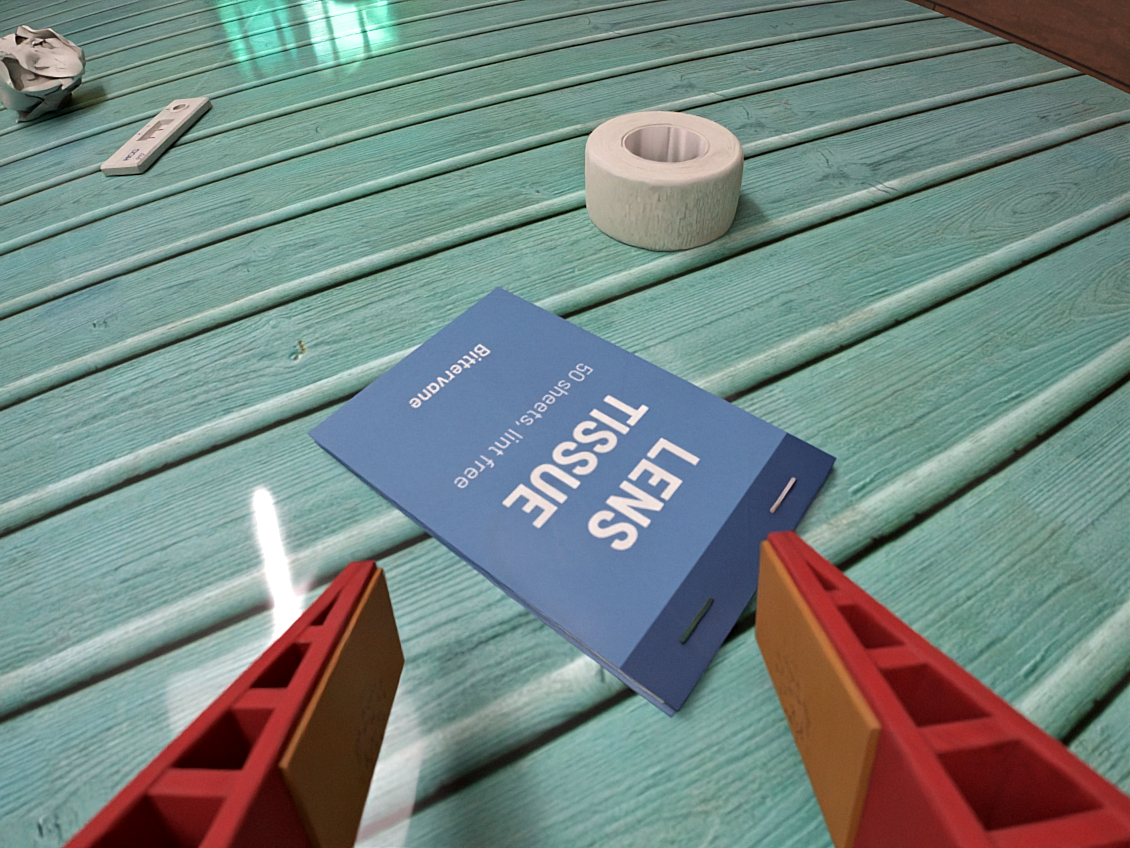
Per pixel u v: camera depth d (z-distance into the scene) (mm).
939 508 138
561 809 102
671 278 194
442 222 218
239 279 201
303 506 143
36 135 296
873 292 188
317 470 150
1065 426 152
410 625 124
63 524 141
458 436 150
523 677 117
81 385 171
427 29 360
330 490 146
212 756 61
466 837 99
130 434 159
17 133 301
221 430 159
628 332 178
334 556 135
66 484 148
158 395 168
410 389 160
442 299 190
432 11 385
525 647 121
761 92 286
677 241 200
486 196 229
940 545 132
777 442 147
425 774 106
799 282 192
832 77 300
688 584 124
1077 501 137
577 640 121
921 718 64
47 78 294
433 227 216
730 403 155
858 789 59
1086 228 212
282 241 215
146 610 126
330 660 72
